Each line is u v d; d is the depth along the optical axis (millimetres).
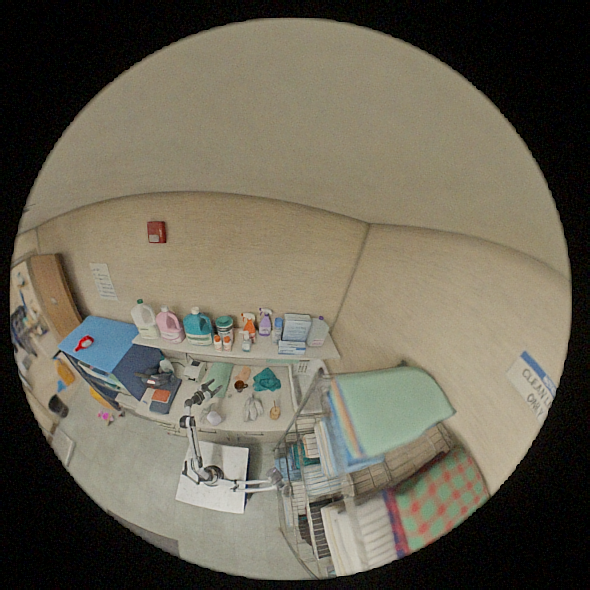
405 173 182
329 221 831
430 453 285
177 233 748
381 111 78
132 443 828
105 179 226
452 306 371
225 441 1178
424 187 196
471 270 305
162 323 775
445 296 399
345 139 149
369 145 146
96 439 571
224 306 1042
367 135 126
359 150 167
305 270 977
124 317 969
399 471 360
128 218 629
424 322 477
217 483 538
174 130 128
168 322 800
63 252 529
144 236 711
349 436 257
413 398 296
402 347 566
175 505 487
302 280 1012
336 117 109
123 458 623
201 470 465
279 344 977
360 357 849
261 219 785
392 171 194
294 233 847
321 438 505
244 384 1105
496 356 201
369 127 110
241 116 122
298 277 997
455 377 315
